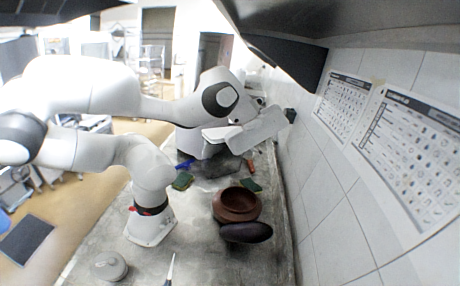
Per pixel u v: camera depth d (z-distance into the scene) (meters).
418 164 0.194
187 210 0.730
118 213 0.657
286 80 1.208
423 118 0.194
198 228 0.656
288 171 0.836
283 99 1.220
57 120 1.334
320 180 0.511
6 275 0.682
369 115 0.332
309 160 0.626
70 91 0.211
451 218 0.120
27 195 1.314
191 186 0.864
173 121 0.473
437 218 0.139
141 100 0.377
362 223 0.284
